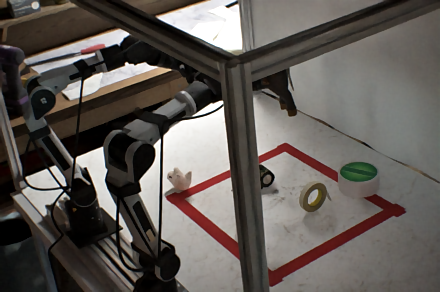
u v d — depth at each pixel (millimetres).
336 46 1007
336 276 1746
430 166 2057
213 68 969
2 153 2593
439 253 1780
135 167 1425
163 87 2875
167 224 1999
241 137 969
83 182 1848
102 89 2729
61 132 2694
